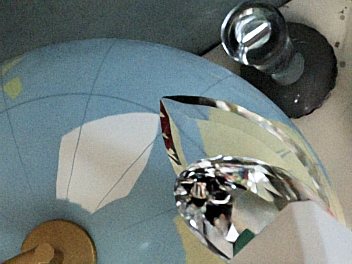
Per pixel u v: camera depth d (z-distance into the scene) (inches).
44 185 7.45
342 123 18.52
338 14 18.96
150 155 7.82
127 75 8.88
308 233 2.11
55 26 14.92
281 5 20.13
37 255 6.42
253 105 9.57
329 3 19.12
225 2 18.05
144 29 17.31
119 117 8.13
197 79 9.32
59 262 6.82
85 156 7.67
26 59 9.70
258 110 9.53
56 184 7.45
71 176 7.51
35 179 7.51
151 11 16.50
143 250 7.21
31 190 7.43
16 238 7.19
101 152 7.73
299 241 2.07
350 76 18.59
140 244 7.23
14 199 7.40
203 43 20.17
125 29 16.78
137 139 7.93
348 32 18.77
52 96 8.42
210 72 9.84
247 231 4.81
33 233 7.11
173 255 7.28
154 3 16.16
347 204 18.17
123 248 7.17
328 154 18.58
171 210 7.50
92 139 7.84
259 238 2.36
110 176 7.55
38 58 9.56
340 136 18.50
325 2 19.17
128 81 8.74
